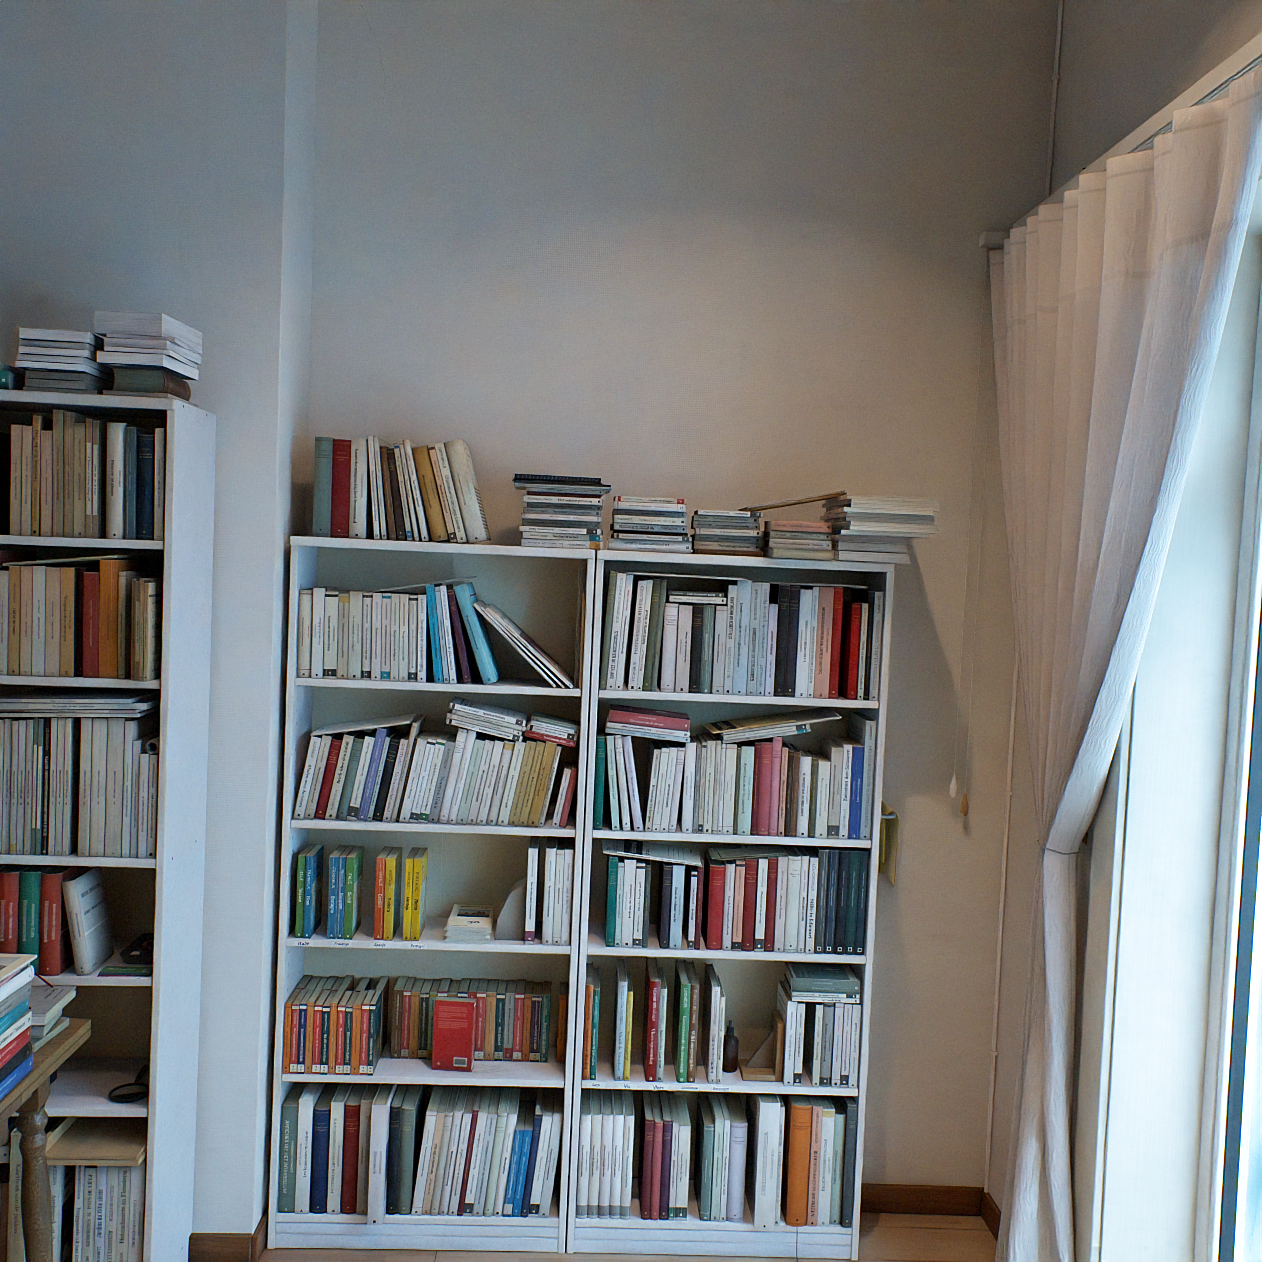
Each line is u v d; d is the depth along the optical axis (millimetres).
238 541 2873
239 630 2885
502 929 3050
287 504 2973
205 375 2848
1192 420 2194
